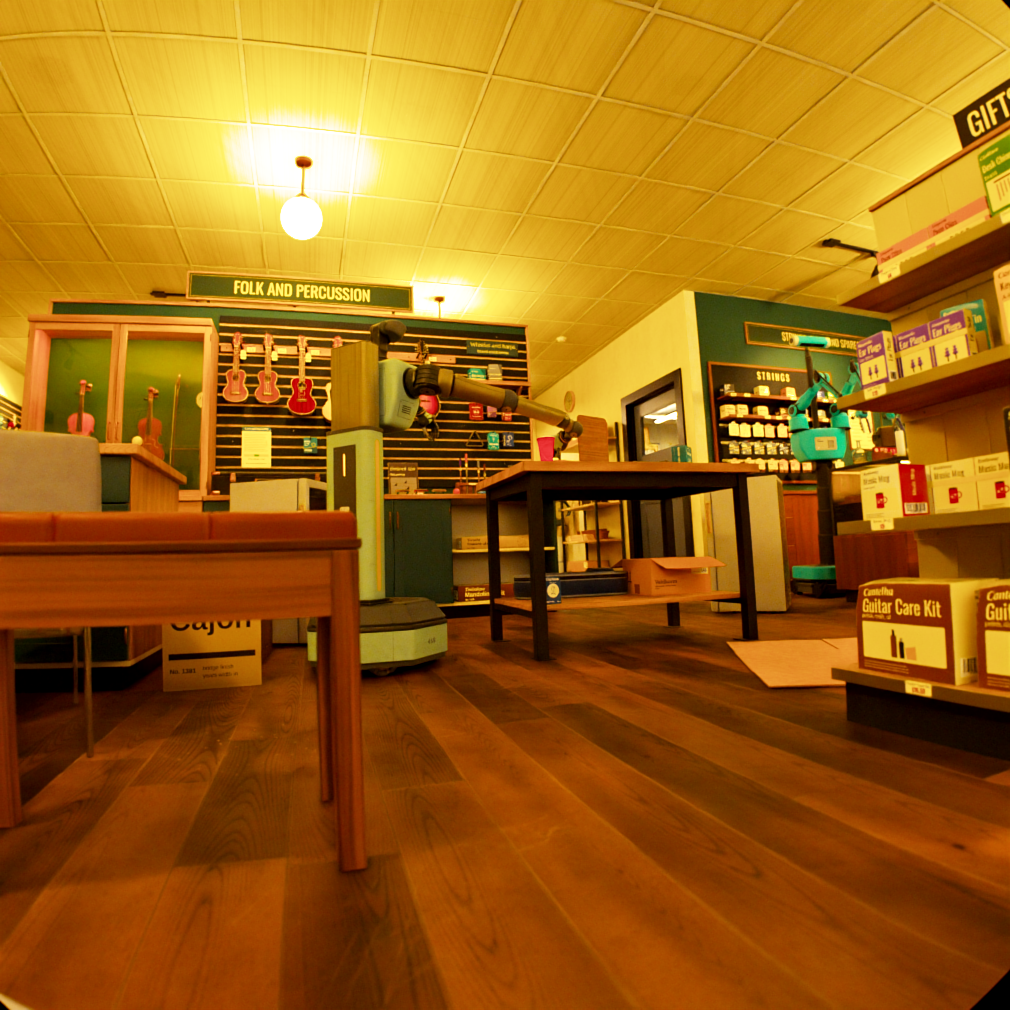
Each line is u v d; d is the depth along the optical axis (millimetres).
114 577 735
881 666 1262
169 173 3626
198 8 2431
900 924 572
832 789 969
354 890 736
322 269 5087
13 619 687
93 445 1317
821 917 612
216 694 1925
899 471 1284
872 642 1288
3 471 1189
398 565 4034
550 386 8950
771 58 2857
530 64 2933
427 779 1140
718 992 512
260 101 3083
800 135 3467
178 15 2453
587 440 2882
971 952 488
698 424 5609
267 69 2859
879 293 1426
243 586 788
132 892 705
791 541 5274
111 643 1916
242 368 4368
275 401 4315
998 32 2411
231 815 969
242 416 4331
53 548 708
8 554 691
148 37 2552
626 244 4853
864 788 957
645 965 565
